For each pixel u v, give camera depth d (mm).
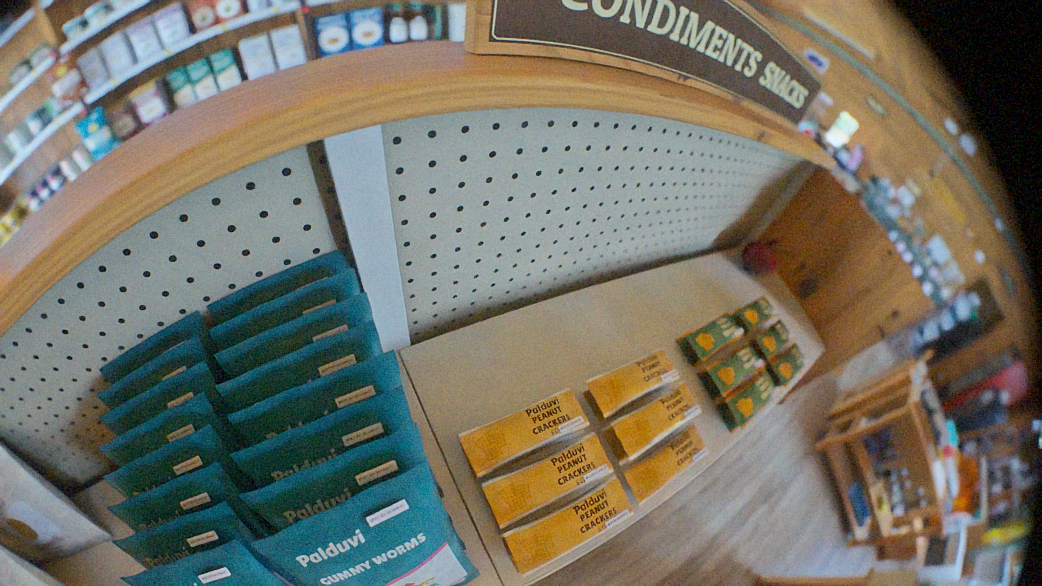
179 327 222
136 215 107
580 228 347
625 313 440
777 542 1257
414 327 403
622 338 423
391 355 225
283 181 173
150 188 101
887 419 895
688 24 123
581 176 269
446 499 338
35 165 534
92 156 673
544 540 287
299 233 216
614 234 382
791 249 468
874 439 1024
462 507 336
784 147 227
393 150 188
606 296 449
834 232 349
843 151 1239
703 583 1202
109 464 319
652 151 257
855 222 293
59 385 179
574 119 205
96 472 314
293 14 758
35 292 90
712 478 1404
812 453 1462
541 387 390
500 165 232
